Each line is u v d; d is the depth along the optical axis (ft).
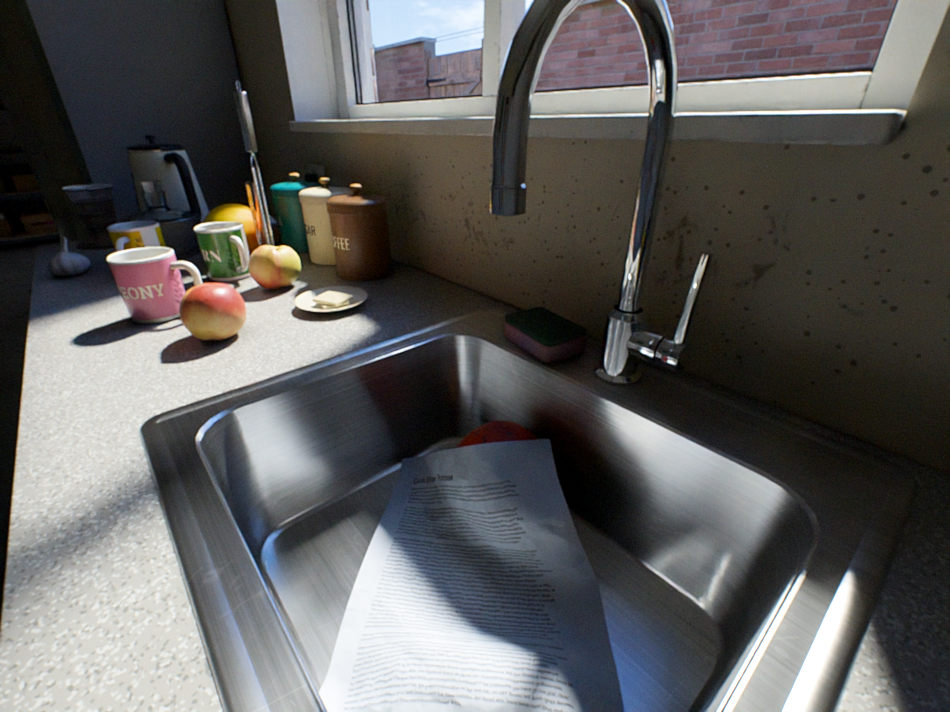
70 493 1.157
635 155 1.631
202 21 4.019
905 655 0.795
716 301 1.569
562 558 1.458
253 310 2.295
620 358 1.572
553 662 1.216
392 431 1.982
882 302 1.228
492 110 2.604
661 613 1.432
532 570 1.534
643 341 1.493
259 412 1.559
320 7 3.570
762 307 1.462
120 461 1.268
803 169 1.272
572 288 2.041
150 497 1.144
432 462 1.874
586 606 1.436
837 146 1.201
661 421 1.414
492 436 1.660
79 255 2.811
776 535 1.189
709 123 1.360
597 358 1.794
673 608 1.446
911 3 1.284
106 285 2.667
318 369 1.724
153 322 2.136
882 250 1.195
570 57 14.392
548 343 1.708
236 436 1.524
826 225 1.270
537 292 2.217
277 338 1.993
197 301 1.825
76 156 5.243
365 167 3.110
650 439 1.447
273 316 2.222
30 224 16.177
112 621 0.858
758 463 1.237
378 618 1.404
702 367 1.682
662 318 1.746
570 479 1.772
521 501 1.488
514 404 1.922
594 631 1.373
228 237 2.612
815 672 0.761
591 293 1.969
